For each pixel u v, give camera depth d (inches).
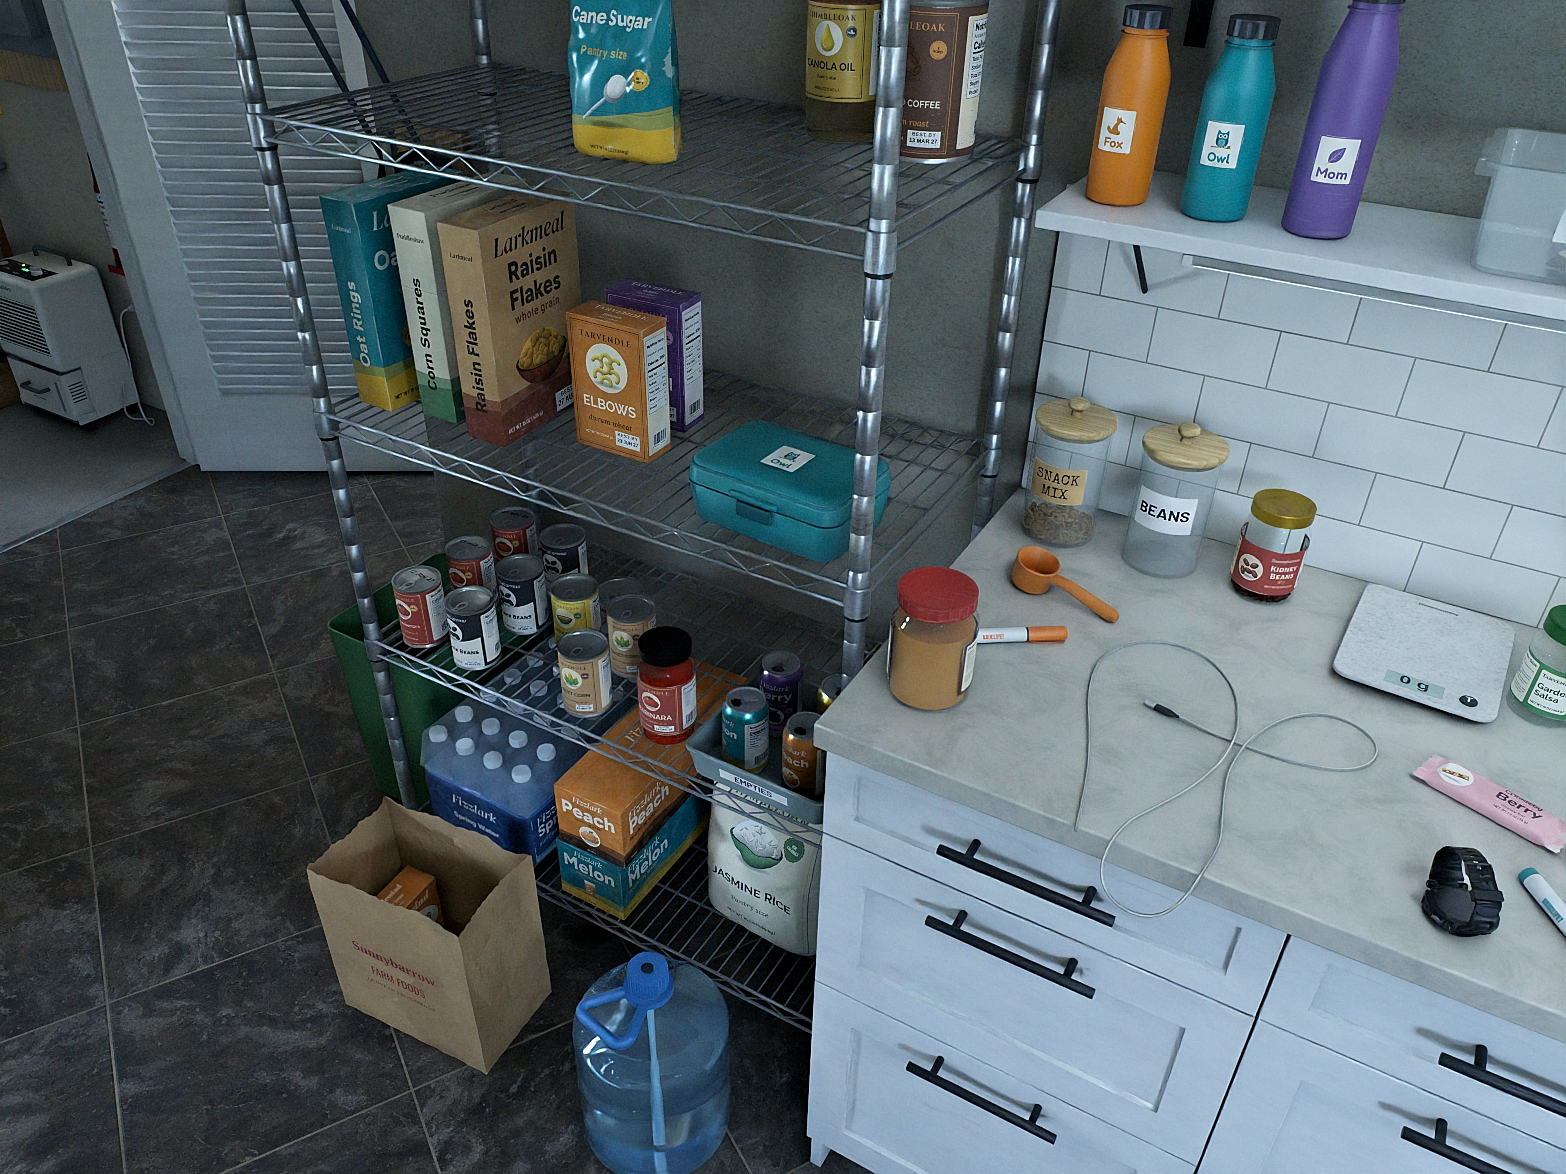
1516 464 53.27
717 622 85.53
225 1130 71.63
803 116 59.91
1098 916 46.29
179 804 94.47
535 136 72.67
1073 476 58.98
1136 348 59.56
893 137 42.01
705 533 81.79
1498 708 50.05
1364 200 51.59
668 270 72.48
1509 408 52.31
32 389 144.83
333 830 92.45
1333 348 54.82
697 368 64.71
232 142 119.22
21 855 89.65
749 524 55.78
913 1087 60.68
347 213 60.92
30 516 131.06
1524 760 48.36
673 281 72.69
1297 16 49.55
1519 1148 42.77
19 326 141.66
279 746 100.43
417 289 62.19
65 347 141.54
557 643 68.66
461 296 59.67
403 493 137.04
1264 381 57.14
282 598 118.79
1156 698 51.25
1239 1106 48.96
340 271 63.46
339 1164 70.00
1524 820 44.53
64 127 135.41
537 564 75.94
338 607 117.68
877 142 42.24
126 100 116.40
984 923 51.44
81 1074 74.54
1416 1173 46.25
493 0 69.42
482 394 62.45
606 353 60.16
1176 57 52.61
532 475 85.23
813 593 54.50
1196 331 57.63
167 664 109.49
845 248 65.59
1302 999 44.52
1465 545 56.10
